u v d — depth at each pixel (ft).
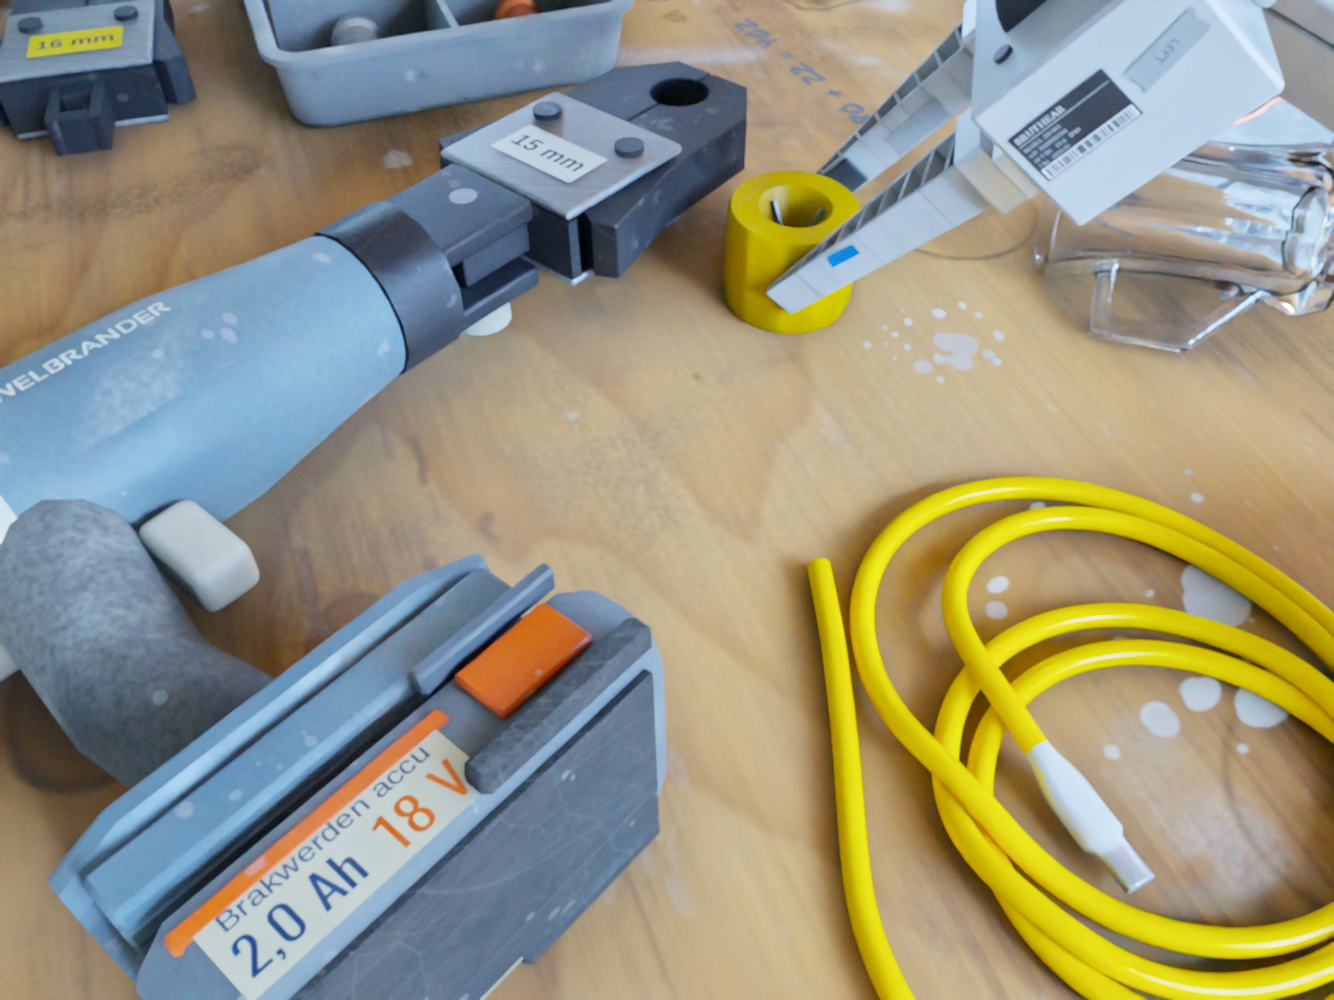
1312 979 0.889
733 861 0.976
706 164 1.440
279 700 0.772
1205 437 1.323
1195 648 1.097
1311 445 1.318
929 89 1.324
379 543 1.195
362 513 1.221
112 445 1.011
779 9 1.994
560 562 1.184
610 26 1.739
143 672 0.862
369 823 0.705
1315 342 1.439
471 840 0.724
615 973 0.913
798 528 1.220
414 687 0.791
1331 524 1.239
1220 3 0.931
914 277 1.505
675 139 1.432
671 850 0.982
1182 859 0.984
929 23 1.973
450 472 1.263
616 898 0.953
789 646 1.122
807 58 1.881
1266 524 1.237
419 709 0.764
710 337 1.418
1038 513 1.204
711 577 1.175
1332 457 1.306
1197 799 1.021
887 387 1.366
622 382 1.362
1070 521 1.205
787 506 1.240
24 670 0.928
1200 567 1.181
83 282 1.467
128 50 1.659
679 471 1.270
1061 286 1.500
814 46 1.909
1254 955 0.911
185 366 1.058
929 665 1.110
